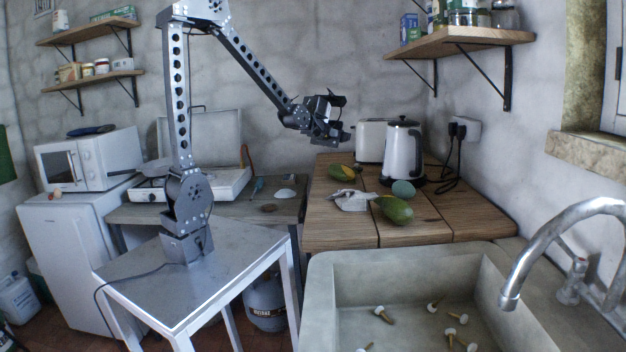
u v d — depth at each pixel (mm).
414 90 1468
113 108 1541
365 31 1392
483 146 890
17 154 1560
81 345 1240
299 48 1429
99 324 1255
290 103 804
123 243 1180
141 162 1490
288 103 799
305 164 1617
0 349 1000
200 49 1437
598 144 413
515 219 718
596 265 421
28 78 1486
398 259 640
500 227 690
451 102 1167
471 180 1006
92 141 1113
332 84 1482
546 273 516
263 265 622
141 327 1320
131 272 546
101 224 1139
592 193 440
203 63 1457
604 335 335
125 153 1349
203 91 1502
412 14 1078
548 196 577
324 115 916
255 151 1598
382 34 1391
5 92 1433
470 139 911
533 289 480
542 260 560
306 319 481
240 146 1463
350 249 716
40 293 1606
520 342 444
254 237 693
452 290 658
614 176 377
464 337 547
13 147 1528
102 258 1121
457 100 1086
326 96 962
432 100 1392
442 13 719
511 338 475
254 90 1499
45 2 1314
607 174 393
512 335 473
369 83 1470
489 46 727
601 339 330
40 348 1154
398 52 1057
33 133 1597
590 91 491
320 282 581
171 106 537
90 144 1117
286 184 1411
